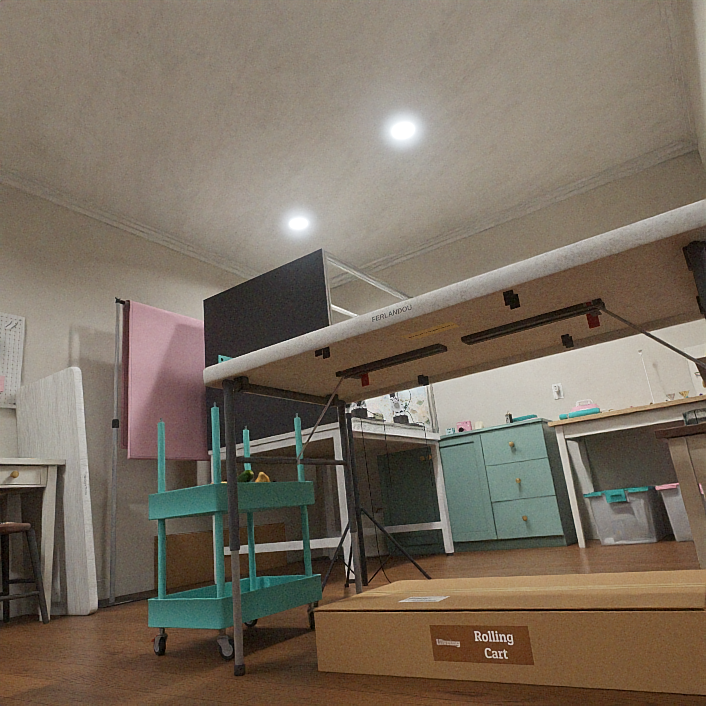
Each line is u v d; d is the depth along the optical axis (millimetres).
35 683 1404
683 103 3425
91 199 3829
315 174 3820
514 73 3105
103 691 1260
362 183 3982
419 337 1331
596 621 958
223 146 3442
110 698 1197
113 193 3789
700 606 883
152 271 4233
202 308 4567
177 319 3877
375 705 976
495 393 4385
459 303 1075
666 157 3947
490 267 4601
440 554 3884
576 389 4040
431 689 1029
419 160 3789
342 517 2871
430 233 4816
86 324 3670
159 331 3729
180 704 1102
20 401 3121
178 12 2526
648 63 3138
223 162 3592
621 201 4093
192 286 4536
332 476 5140
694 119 3482
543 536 3590
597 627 955
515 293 1113
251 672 1286
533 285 1081
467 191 4229
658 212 3934
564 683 967
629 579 1204
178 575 3607
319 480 5217
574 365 4078
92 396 3581
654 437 3702
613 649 937
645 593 1031
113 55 2713
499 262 4563
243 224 4352
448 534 3720
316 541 2938
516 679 1010
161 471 1704
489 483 3822
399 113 3320
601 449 3874
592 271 1044
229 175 3730
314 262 3278
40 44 2612
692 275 1119
